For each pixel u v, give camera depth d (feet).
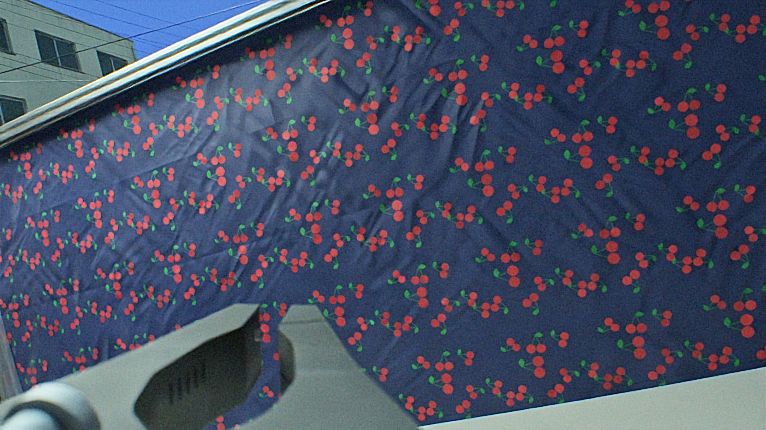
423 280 2.348
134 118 2.727
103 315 2.879
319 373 0.340
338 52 2.385
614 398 2.114
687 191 2.021
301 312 0.474
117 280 2.833
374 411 0.288
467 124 2.245
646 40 2.024
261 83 2.505
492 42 2.191
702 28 1.965
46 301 2.995
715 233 2.003
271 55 2.480
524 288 2.225
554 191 2.164
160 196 2.714
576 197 2.141
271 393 2.609
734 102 1.952
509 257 2.234
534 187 2.185
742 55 1.932
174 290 2.730
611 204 2.104
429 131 2.293
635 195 2.076
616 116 2.076
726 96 1.958
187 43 2.496
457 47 2.234
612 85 2.072
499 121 2.206
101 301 2.876
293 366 0.400
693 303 2.042
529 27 2.145
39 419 0.221
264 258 2.566
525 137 2.181
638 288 2.097
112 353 2.881
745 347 1.998
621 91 2.064
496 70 2.195
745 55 1.929
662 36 2.007
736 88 1.946
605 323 2.142
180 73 2.629
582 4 2.081
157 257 2.746
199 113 2.613
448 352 2.339
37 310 3.021
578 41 2.096
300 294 2.525
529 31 2.146
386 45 2.320
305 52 2.430
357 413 0.286
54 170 2.908
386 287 2.399
